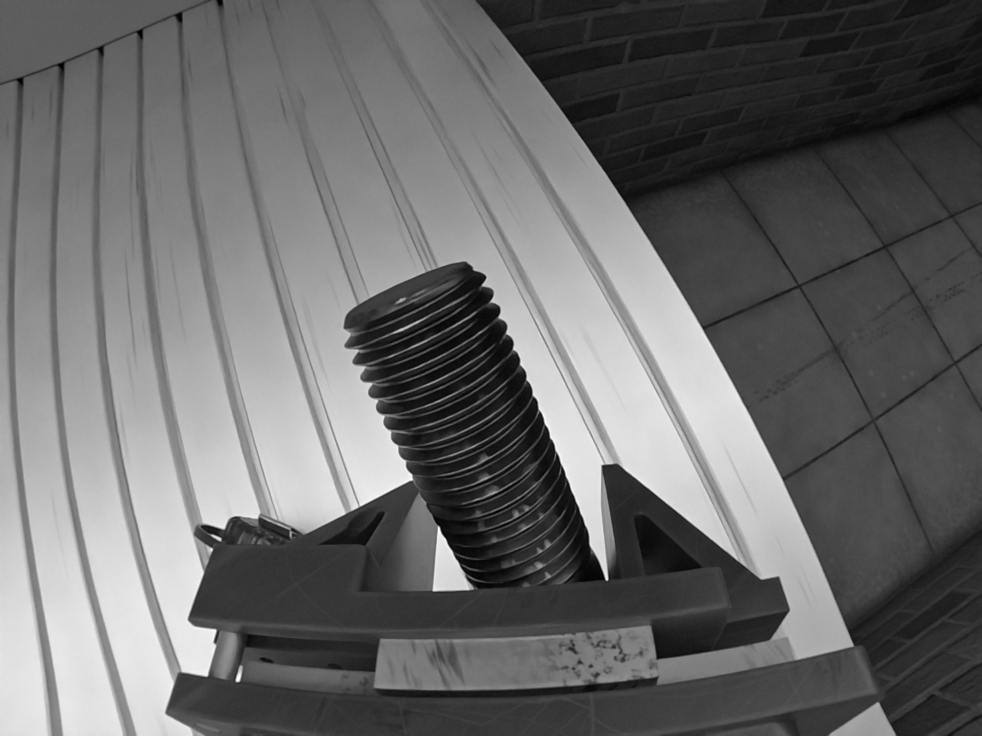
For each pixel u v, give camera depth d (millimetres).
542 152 414
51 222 405
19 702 272
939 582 1031
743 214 1481
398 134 421
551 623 69
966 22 1211
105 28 478
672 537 105
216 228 393
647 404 345
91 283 380
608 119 1126
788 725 55
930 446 1241
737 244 1445
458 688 66
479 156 412
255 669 75
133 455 333
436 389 96
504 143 417
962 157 1615
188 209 401
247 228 392
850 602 1113
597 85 1007
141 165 431
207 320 366
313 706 63
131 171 419
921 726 658
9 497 319
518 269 387
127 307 371
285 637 82
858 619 1097
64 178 422
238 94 462
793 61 1119
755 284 1402
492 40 463
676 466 332
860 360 1328
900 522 1175
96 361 356
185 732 271
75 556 307
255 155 418
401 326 90
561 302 369
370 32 471
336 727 60
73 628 289
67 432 337
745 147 1460
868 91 1372
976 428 1256
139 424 340
